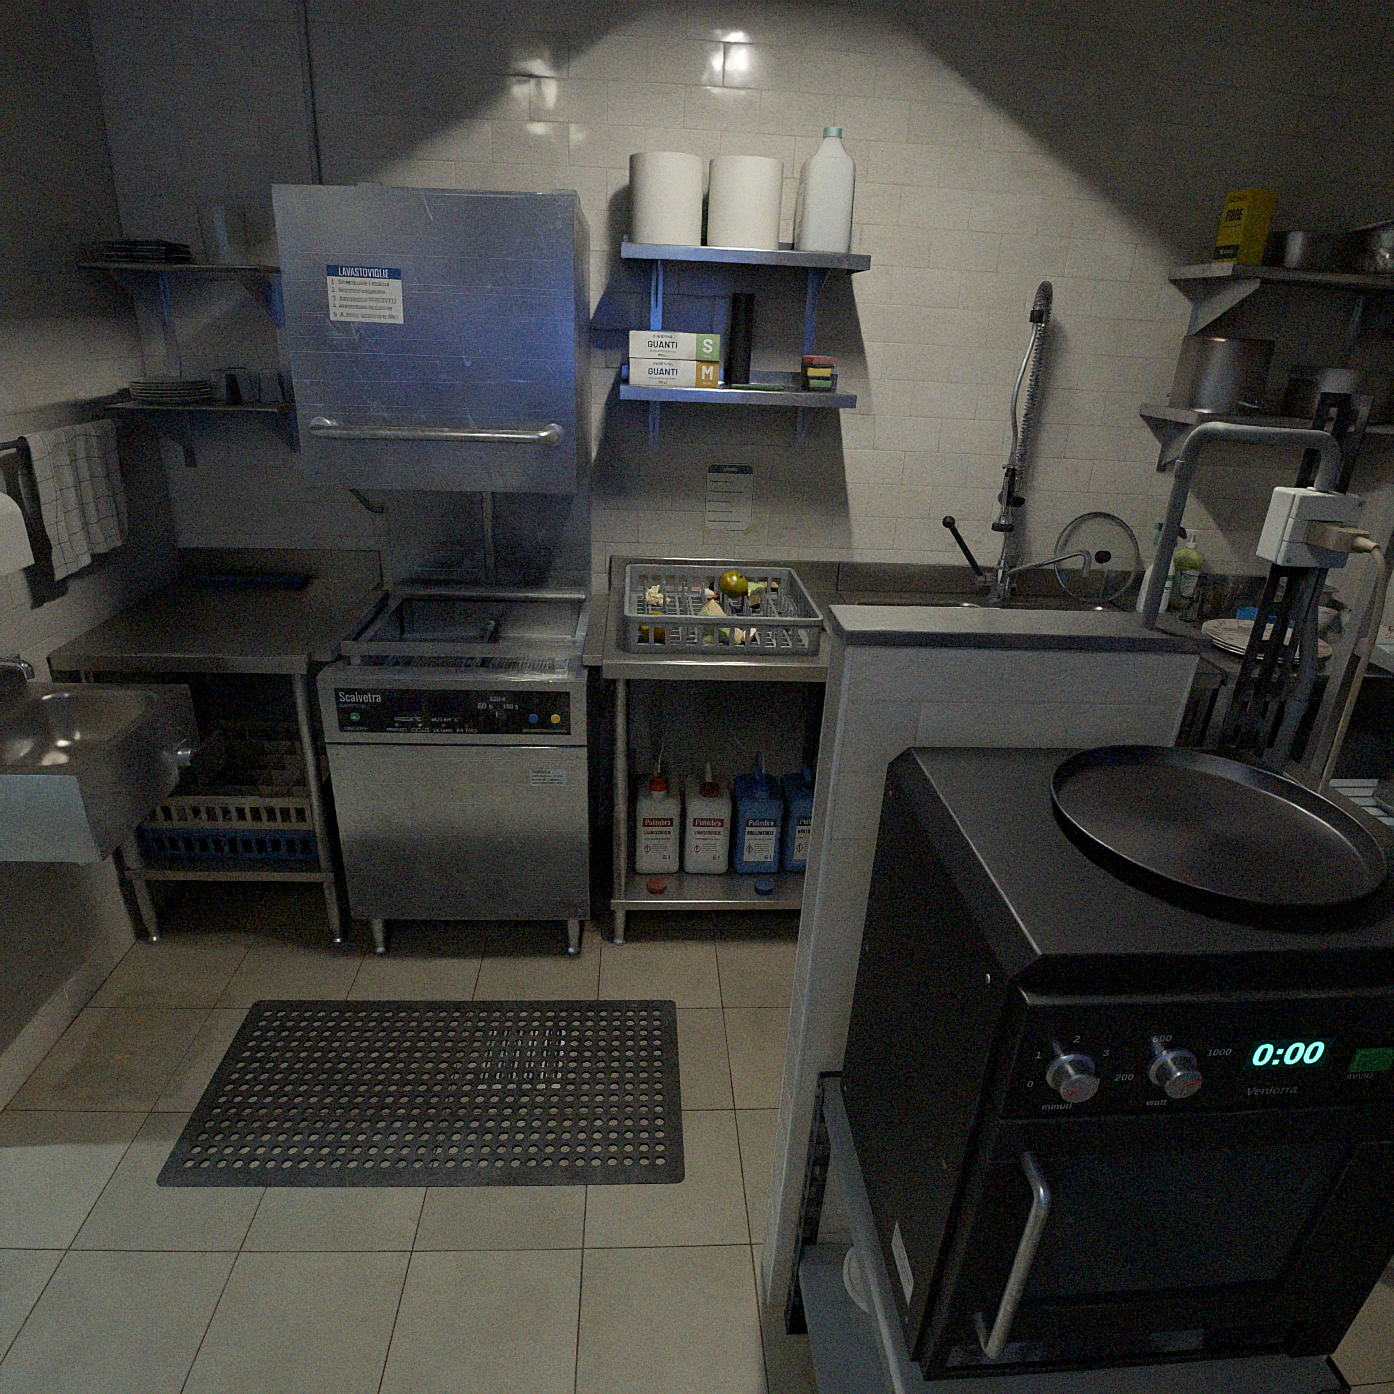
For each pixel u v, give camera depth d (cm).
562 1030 219.8
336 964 238.8
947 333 252.0
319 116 221.5
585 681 209.7
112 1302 152.4
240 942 245.1
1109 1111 75.1
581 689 210.4
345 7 212.3
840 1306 139.7
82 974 218.6
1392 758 213.5
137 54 213.2
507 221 172.9
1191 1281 88.9
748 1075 209.3
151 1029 213.3
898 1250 98.6
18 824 160.0
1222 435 96.5
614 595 263.6
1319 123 234.3
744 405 257.0
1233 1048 73.0
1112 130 232.9
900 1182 98.7
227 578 259.2
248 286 219.1
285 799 232.0
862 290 246.2
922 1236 90.8
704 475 264.5
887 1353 96.3
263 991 227.7
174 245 218.9
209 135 221.5
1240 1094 75.3
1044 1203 72.6
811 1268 145.5
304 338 179.2
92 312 217.8
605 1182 180.8
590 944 251.5
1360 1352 152.0
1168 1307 87.4
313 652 211.5
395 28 214.8
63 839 161.8
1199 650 108.9
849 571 276.7
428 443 189.1
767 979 240.9
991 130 231.5
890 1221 102.1
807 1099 137.3
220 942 244.6
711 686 292.4
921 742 112.8
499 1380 144.9
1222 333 255.9
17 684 191.0
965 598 276.6
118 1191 172.7
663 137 228.2
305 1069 203.8
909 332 251.4
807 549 275.6
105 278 222.6
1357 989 72.3
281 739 291.2
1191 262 247.5
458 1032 217.1
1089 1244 95.0
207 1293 155.3
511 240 174.3
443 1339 150.6
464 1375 145.3
